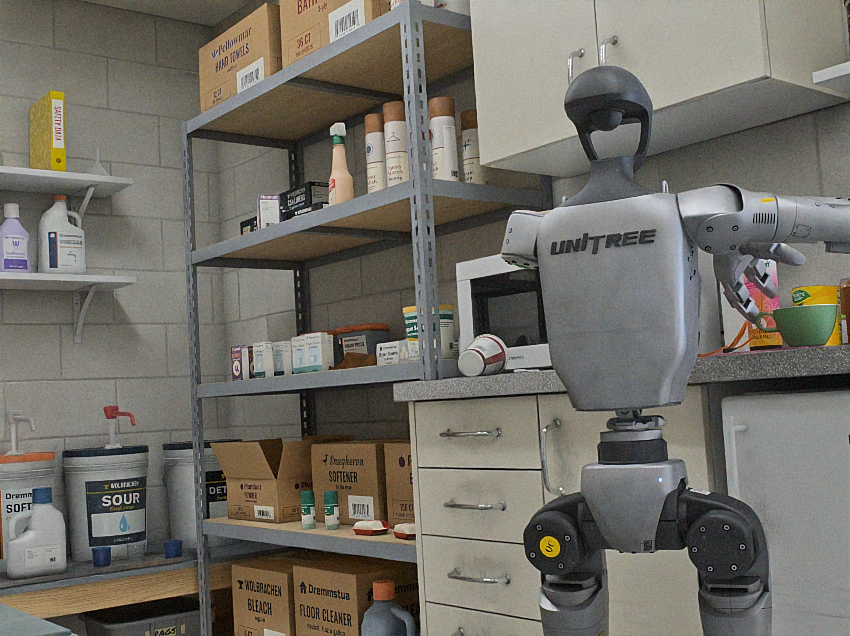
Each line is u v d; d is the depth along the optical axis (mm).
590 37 2201
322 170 3561
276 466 3423
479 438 2092
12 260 3442
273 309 3804
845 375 1971
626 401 1373
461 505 2064
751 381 1769
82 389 3702
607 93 1399
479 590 2088
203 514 3310
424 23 2603
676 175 2406
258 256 3472
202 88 3391
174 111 4046
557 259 1418
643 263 1360
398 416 3217
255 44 3110
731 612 1354
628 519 1365
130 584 3194
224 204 4104
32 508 3119
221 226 4121
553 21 2286
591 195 1414
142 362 3858
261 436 3864
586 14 2210
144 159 3946
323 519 3017
